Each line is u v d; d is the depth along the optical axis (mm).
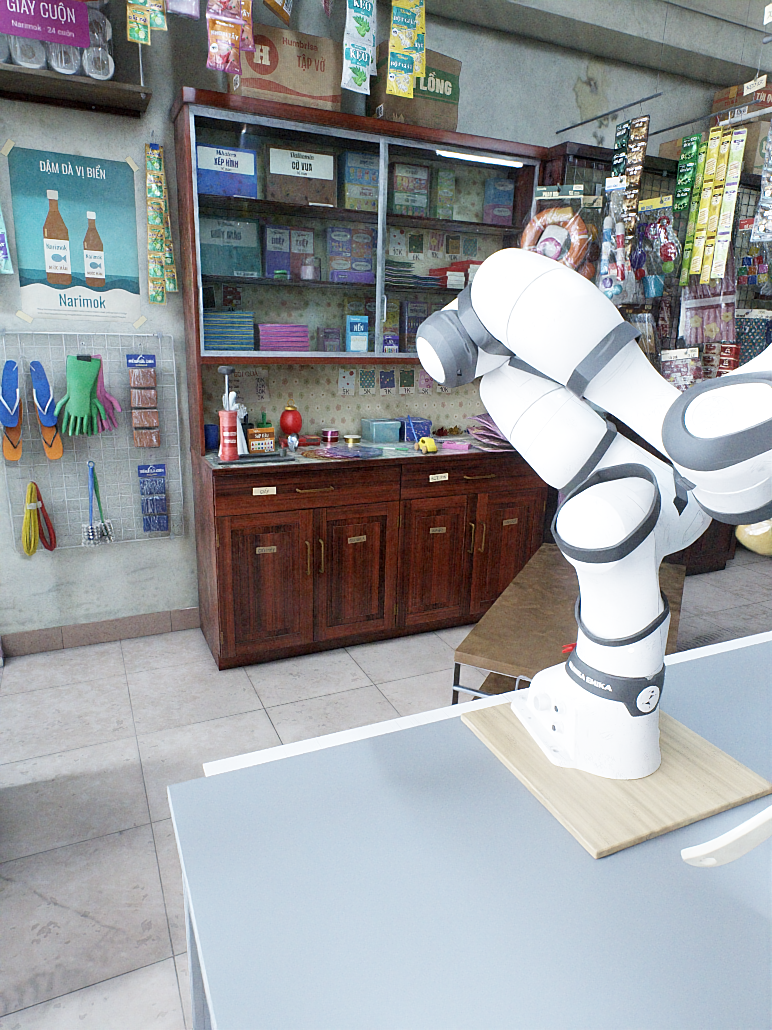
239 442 2631
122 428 2725
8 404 2478
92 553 2806
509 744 927
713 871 732
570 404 867
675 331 3317
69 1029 1330
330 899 683
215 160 2500
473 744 944
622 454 851
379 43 2750
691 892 704
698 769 885
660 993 595
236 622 2630
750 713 1041
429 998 585
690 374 3201
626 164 2802
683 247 3194
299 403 2999
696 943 645
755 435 541
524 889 702
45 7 2096
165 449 2819
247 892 688
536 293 716
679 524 793
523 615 2253
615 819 790
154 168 2506
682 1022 570
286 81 2420
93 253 2517
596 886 708
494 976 606
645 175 2994
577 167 2843
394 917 664
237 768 884
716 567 4010
